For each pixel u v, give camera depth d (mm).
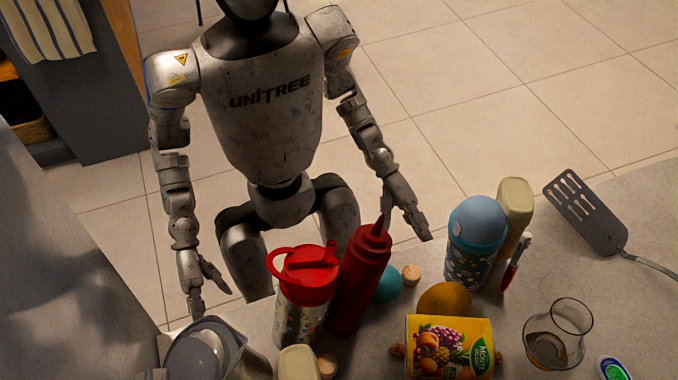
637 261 749
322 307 598
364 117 1034
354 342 695
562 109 2300
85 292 493
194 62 766
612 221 786
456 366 591
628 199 834
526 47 2605
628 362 666
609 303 719
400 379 661
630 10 2778
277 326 646
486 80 2450
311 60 809
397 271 713
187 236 942
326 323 685
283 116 837
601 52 2554
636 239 785
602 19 2735
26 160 450
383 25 2780
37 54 1700
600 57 2529
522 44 2622
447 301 664
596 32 2663
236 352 561
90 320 483
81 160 2143
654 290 730
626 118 2248
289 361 535
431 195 2011
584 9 2802
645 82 2396
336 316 664
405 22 2790
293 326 619
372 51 2633
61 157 2163
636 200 833
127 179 2123
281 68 788
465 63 2540
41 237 429
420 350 594
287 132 877
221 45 767
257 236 1082
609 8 2798
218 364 552
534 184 2028
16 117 2146
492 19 2777
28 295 373
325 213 1123
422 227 1038
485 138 2201
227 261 1084
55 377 375
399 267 768
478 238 625
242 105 796
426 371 599
